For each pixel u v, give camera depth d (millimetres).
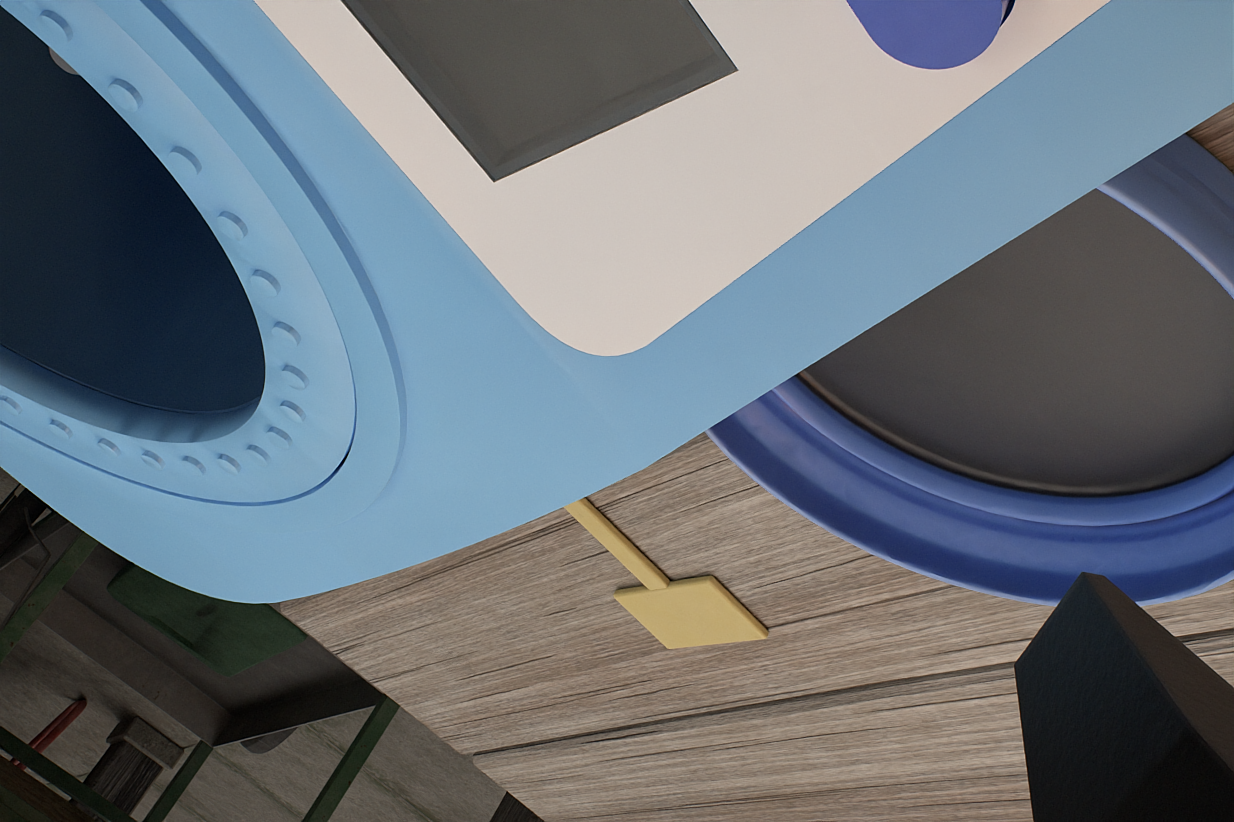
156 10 151
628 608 692
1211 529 461
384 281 169
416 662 862
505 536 706
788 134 135
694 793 818
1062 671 109
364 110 150
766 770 759
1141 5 117
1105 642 104
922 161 133
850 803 743
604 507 647
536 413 175
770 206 142
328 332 180
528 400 174
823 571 606
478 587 757
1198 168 381
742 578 638
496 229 155
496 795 3442
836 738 702
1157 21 118
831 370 509
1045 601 491
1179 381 443
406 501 205
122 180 252
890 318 474
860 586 602
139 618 2952
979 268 442
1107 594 106
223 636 2700
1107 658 104
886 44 123
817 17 127
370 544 220
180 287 243
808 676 673
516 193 151
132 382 233
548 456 180
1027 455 495
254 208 168
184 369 232
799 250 144
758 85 133
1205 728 94
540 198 150
